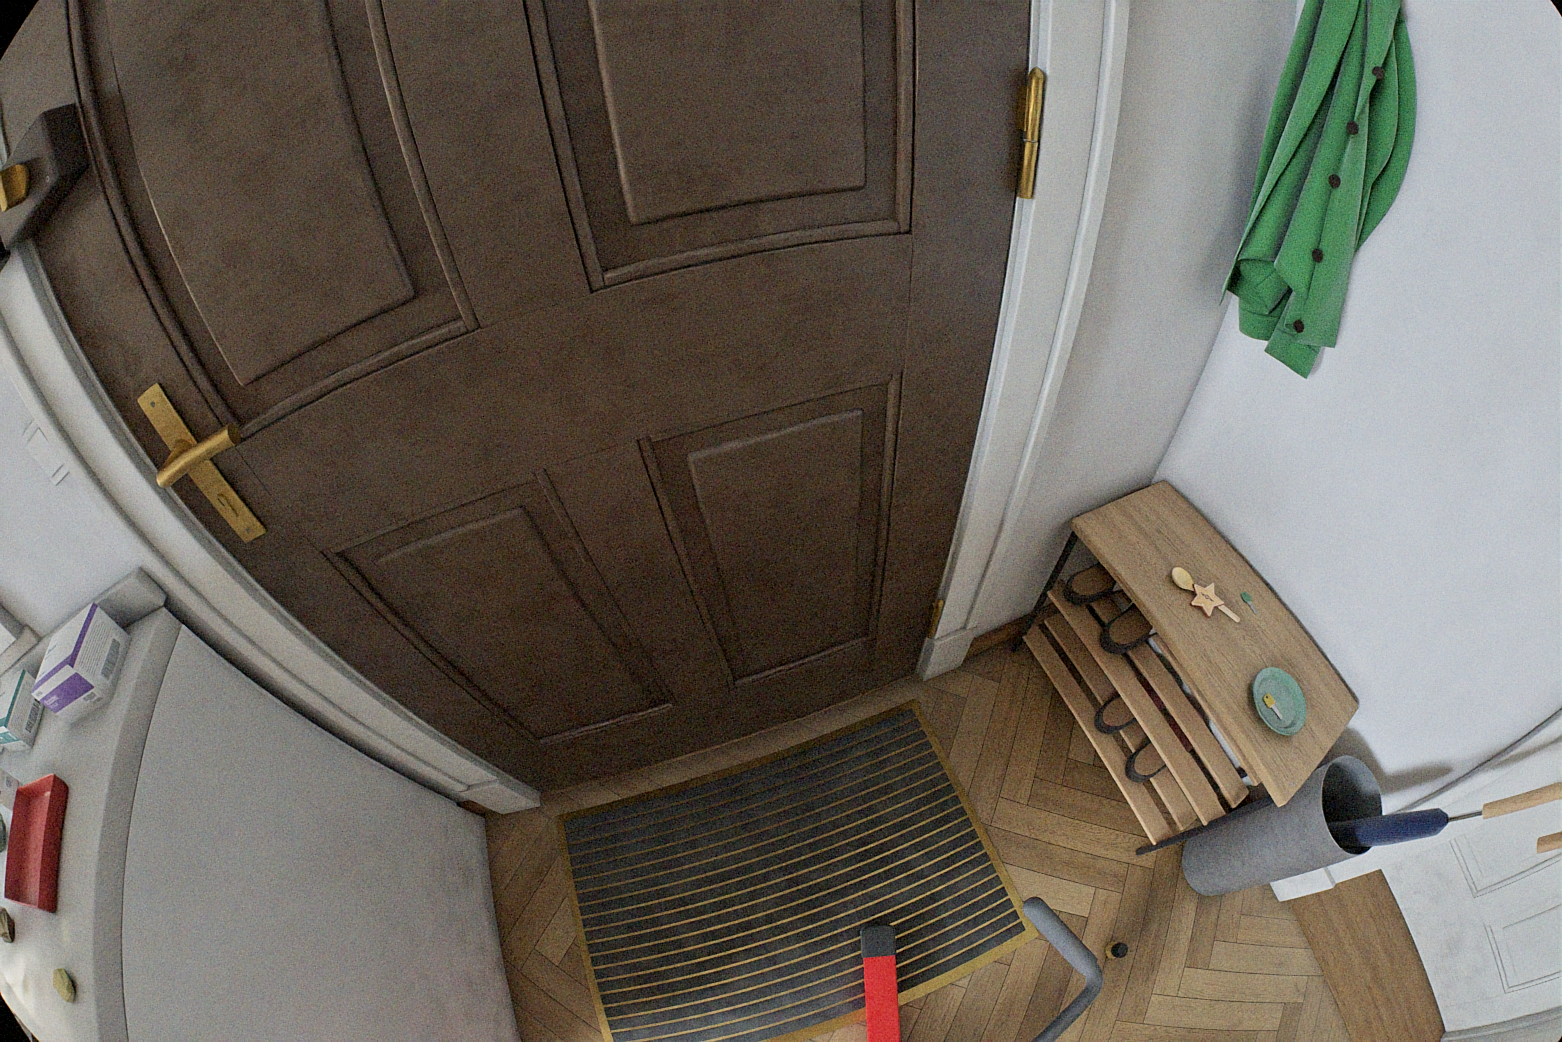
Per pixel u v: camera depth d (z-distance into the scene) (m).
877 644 1.017
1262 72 0.344
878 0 0.280
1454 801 0.291
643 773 1.079
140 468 0.244
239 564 0.384
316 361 0.320
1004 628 1.201
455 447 0.427
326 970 0.348
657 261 0.388
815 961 0.784
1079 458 0.812
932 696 1.170
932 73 0.327
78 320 0.131
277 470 0.349
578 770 0.996
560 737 0.874
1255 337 0.598
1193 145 0.425
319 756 0.558
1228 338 0.693
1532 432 0.186
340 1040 0.285
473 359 0.380
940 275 0.482
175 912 0.177
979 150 0.391
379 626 0.531
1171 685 0.835
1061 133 0.377
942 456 0.682
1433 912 0.363
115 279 0.146
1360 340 0.443
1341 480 0.542
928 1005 0.703
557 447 0.473
